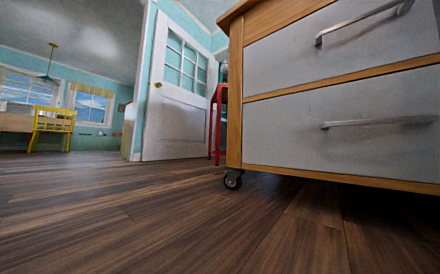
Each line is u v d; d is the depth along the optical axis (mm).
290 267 173
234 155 455
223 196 413
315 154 319
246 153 432
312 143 325
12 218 271
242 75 481
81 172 711
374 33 281
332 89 314
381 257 192
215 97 1385
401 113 246
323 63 331
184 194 423
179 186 504
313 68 343
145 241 214
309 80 346
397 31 262
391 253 200
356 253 199
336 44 320
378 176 254
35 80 2393
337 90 308
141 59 1355
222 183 557
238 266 173
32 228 241
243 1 480
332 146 302
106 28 2127
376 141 261
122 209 318
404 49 253
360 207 355
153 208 326
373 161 261
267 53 429
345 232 248
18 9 1851
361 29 295
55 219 271
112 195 403
